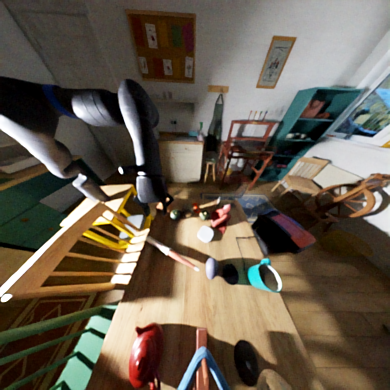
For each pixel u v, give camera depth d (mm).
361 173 1168
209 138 1836
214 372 198
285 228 816
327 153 1475
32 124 214
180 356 261
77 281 872
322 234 1310
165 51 1137
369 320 766
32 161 973
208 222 578
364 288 910
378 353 660
